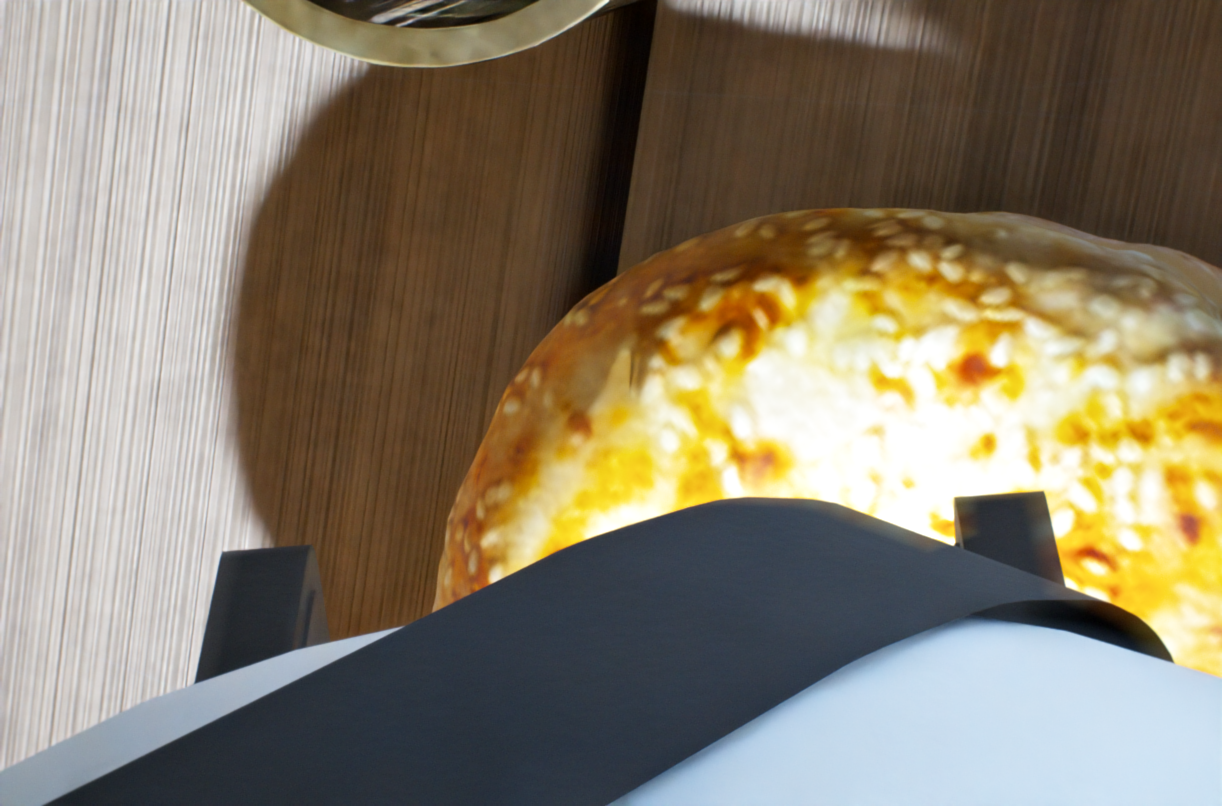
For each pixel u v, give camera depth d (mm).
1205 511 257
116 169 317
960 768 100
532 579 109
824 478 265
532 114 302
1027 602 125
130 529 325
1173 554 259
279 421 317
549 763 98
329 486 317
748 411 265
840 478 265
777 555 112
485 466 281
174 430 321
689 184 299
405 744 99
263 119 311
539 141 303
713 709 101
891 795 98
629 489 269
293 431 317
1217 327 263
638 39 310
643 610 107
